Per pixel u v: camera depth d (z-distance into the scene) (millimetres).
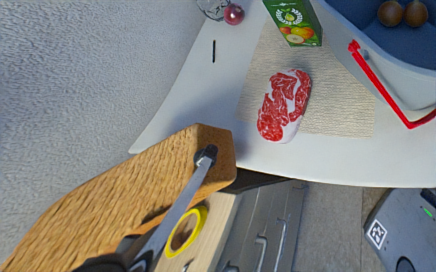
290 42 554
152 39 520
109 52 435
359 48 281
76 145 409
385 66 284
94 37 415
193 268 338
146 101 502
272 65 547
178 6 612
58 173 399
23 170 372
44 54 372
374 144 409
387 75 306
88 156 423
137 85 483
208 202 384
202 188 276
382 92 317
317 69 530
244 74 541
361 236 768
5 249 377
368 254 736
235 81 529
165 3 562
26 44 360
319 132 432
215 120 461
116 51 445
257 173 713
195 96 505
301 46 571
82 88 406
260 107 452
